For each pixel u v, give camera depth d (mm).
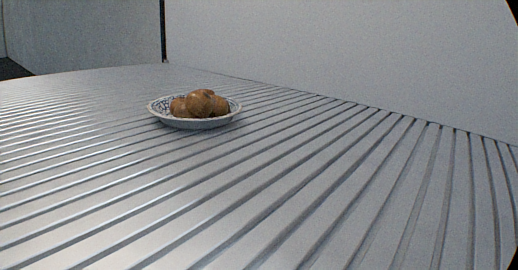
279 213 272
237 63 1023
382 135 514
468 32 516
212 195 305
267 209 281
